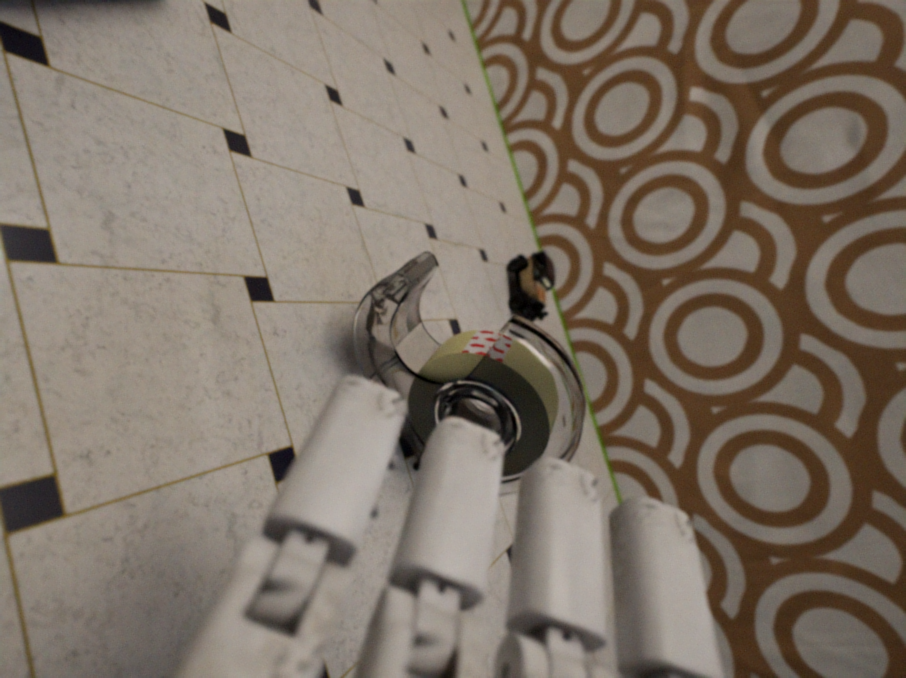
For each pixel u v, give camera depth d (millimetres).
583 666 67
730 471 334
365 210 232
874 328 296
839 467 301
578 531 79
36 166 122
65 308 116
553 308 409
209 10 192
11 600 93
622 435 377
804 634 305
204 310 145
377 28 314
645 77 388
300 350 169
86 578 102
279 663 52
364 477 72
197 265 148
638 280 379
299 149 207
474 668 59
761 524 321
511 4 469
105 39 150
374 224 234
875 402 293
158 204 145
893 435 288
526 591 72
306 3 253
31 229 116
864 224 303
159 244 141
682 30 375
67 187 126
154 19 168
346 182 227
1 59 124
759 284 332
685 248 361
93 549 105
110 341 121
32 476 101
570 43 429
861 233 303
